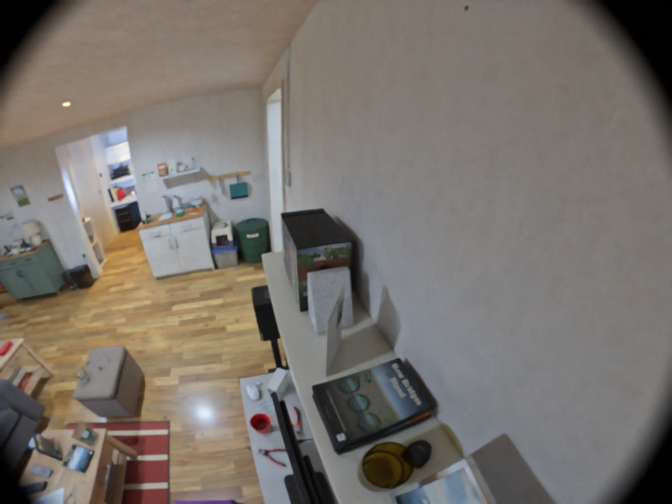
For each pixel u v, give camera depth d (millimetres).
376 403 391
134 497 821
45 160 1718
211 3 470
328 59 588
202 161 2728
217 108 2432
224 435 1371
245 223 3141
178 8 450
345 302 594
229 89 2267
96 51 526
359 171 572
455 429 337
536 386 195
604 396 117
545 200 175
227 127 2615
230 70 1424
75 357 1602
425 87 293
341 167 671
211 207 3094
